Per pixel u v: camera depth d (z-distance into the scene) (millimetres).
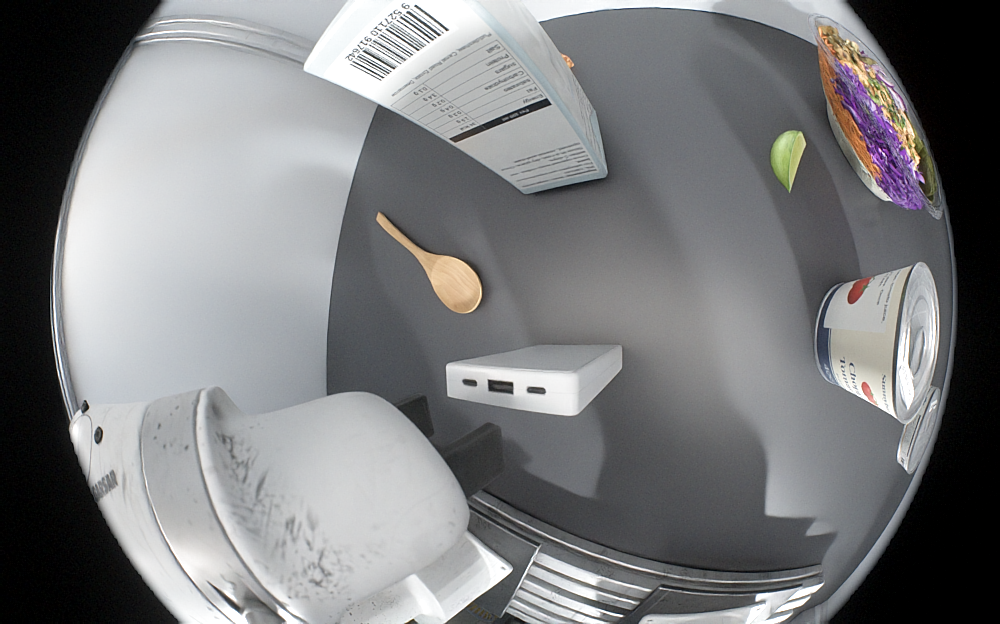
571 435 210
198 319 241
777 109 110
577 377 104
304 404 68
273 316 362
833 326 83
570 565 159
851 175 71
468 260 275
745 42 108
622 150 195
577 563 160
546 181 202
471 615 942
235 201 268
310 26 200
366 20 54
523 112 122
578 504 200
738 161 142
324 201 404
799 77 80
